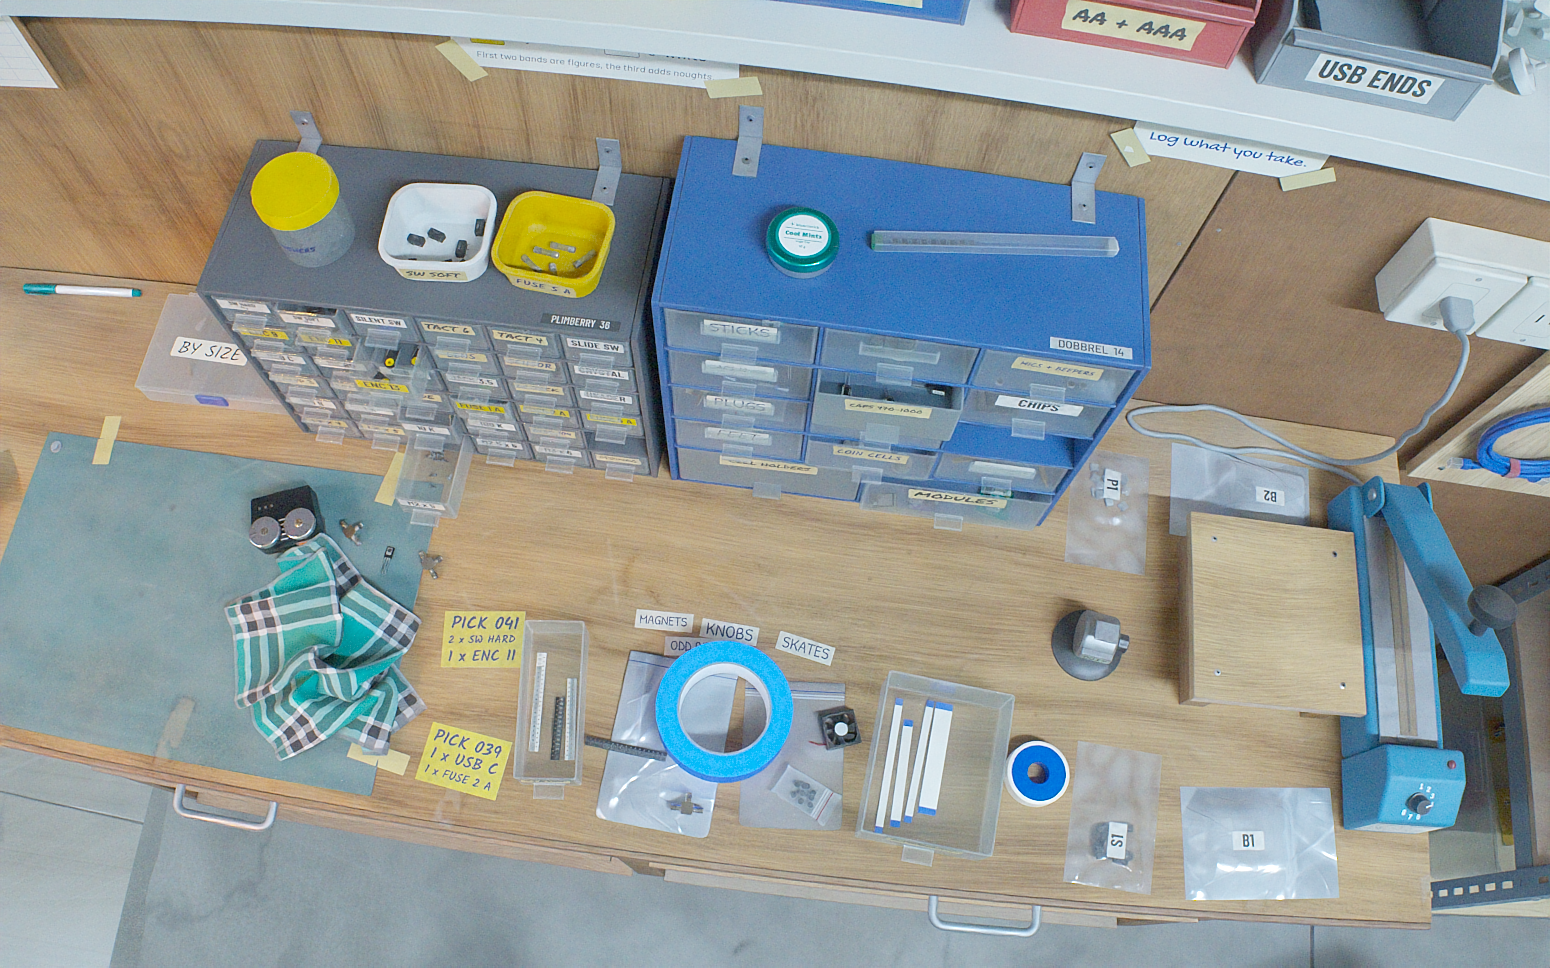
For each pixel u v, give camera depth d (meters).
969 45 0.467
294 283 0.819
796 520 1.043
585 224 0.840
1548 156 0.469
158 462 1.028
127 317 1.091
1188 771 0.968
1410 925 0.920
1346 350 0.988
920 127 0.796
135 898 1.590
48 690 0.934
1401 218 0.809
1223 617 0.962
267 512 0.986
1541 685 1.360
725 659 0.945
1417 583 0.915
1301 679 0.943
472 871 1.647
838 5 0.470
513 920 1.623
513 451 1.052
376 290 0.820
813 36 0.464
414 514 1.022
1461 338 0.807
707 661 0.943
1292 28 0.439
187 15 0.471
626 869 1.597
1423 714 0.936
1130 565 1.042
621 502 1.040
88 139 0.896
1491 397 0.998
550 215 0.838
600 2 0.466
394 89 0.813
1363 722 0.941
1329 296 0.916
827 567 1.026
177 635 0.963
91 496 1.010
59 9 0.470
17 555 0.981
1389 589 0.981
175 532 1.001
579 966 1.602
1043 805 0.944
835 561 1.029
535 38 0.473
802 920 1.647
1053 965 1.637
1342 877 0.935
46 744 0.917
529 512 1.032
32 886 1.582
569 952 1.609
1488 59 0.441
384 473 1.039
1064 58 0.468
